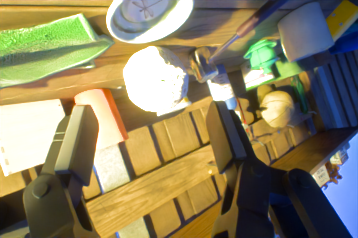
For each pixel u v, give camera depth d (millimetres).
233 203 67
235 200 66
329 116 1325
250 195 67
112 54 283
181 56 402
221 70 604
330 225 63
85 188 556
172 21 220
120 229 539
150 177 604
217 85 605
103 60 292
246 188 68
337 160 1009
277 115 852
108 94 439
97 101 413
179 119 746
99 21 198
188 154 688
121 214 546
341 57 1591
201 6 237
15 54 173
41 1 150
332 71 1472
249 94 992
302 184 70
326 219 64
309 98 1129
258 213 63
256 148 856
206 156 719
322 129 1118
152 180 606
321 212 65
